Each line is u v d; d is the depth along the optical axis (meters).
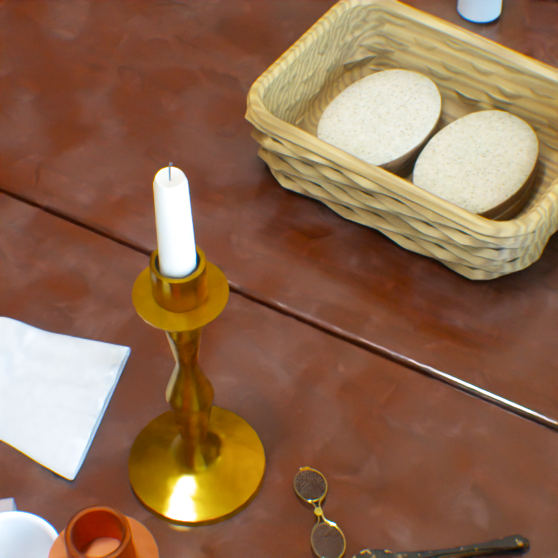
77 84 1.171
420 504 0.915
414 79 1.120
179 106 1.153
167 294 0.782
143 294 0.801
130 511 0.914
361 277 1.037
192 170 1.107
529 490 0.921
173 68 1.182
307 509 0.914
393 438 0.948
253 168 1.108
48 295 1.028
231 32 1.210
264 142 1.068
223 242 1.059
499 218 1.047
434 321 1.010
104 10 1.230
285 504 0.916
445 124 1.128
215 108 1.151
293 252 1.052
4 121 1.143
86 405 0.957
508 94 1.102
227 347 0.997
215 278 0.808
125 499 0.919
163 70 1.180
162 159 1.115
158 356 0.992
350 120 1.092
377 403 0.966
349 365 0.986
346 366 0.986
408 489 0.922
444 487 0.923
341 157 1.016
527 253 1.012
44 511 0.914
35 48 1.199
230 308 1.019
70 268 1.044
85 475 0.931
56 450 0.936
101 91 1.165
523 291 1.027
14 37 1.208
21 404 0.959
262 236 1.063
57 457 0.933
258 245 1.057
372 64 1.163
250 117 1.057
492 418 0.957
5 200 1.088
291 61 1.084
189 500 0.906
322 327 1.011
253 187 1.095
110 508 0.682
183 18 1.222
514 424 0.954
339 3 1.124
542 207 0.983
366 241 1.059
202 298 0.793
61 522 0.909
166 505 0.907
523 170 1.054
